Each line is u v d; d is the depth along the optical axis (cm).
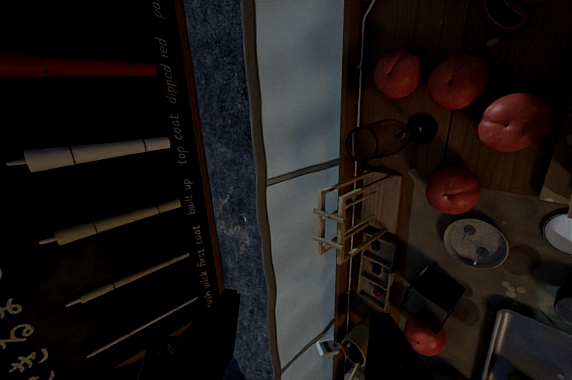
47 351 35.1
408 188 55.9
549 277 42.0
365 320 69.3
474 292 51.2
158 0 34.7
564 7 34.0
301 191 69.2
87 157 31.4
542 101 34.4
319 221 50.9
